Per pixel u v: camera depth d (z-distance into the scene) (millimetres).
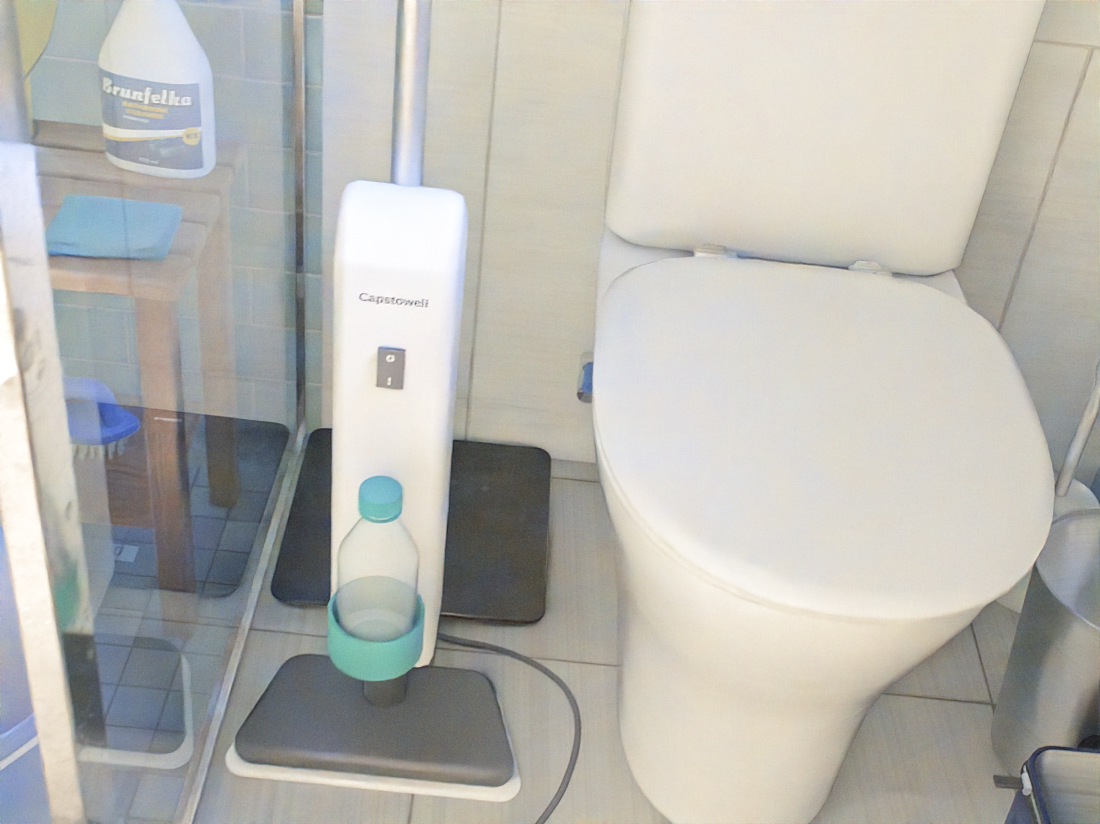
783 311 1293
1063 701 1387
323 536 1644
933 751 1509
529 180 1603
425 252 1102
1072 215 1598
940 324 1303
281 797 1385
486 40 1511
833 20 1294
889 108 1342
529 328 1717
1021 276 1646
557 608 1622
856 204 1403
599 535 1726
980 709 1562
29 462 780
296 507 1678
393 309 1125
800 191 1397
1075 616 1326
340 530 1263
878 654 1093
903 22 1292
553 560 1684
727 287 1317
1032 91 1517
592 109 1550
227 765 1403
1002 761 1498
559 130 1566
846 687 1156
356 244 1101
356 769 1393
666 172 1392
